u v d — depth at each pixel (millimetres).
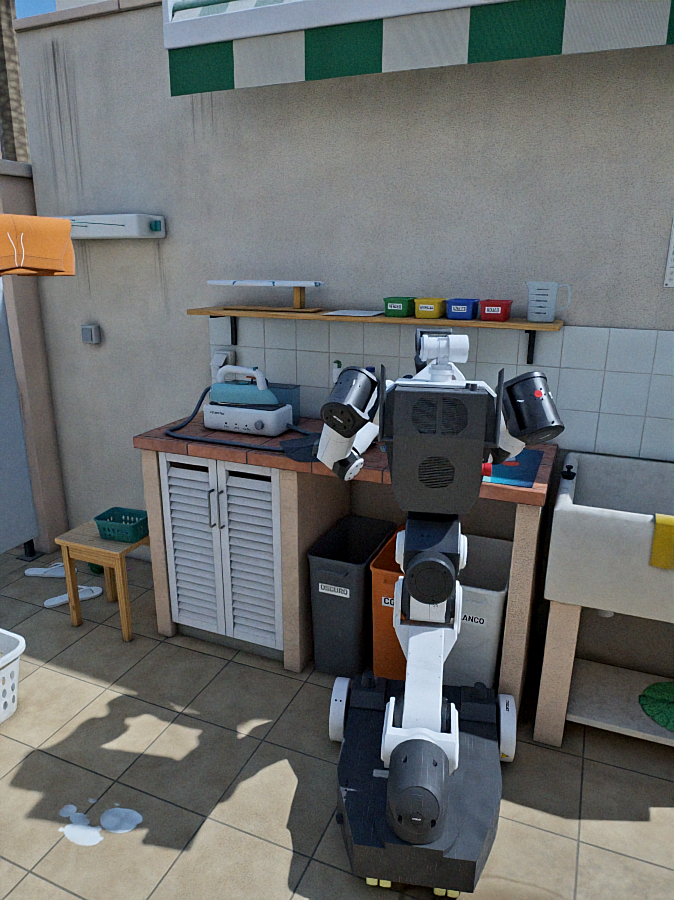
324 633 2345
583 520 1752
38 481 3229
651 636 2367
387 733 1632
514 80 2043
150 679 2358
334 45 2027
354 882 1584
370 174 2306
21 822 1743
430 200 2250
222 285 2671
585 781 1899
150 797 1834
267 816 1775
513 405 1480
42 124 2804
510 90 2056
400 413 1353
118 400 3067
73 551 2578
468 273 2268
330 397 1497
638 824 1749
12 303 2966
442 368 1499
